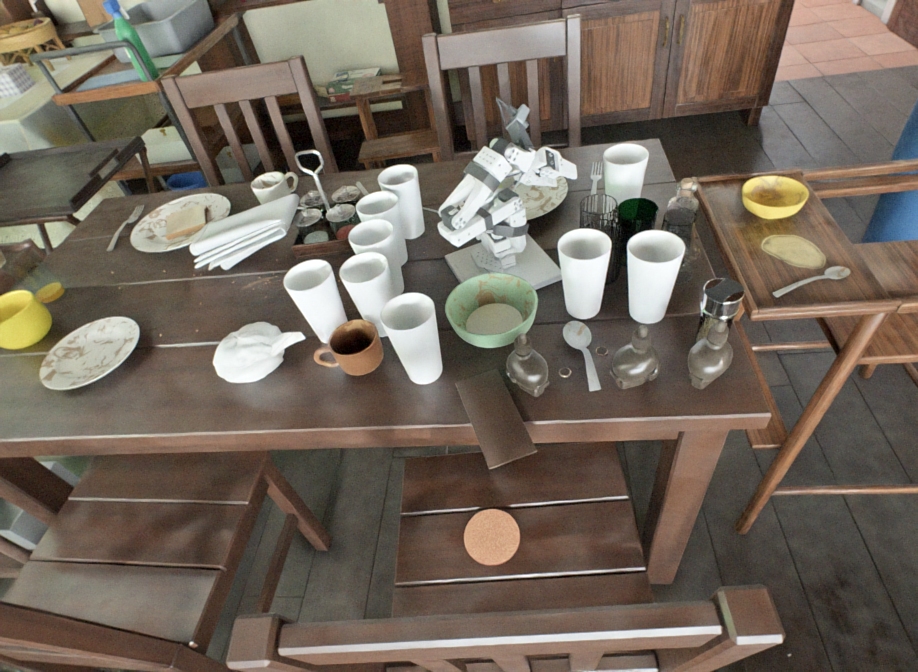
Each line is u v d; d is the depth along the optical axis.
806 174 1.079
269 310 1.024
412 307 0.802
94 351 1.001
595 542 0.913
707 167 2.463
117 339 1.015
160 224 1.302
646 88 2.526
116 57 2.291
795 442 1.079
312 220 1.088
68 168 1.652
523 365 0.749
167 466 1.163
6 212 1.452
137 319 1.067
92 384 0.953
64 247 1.319
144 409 0.890
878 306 0.814
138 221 1.356
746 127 2.658
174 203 1.348
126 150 1.630
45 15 2.809
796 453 1.097
